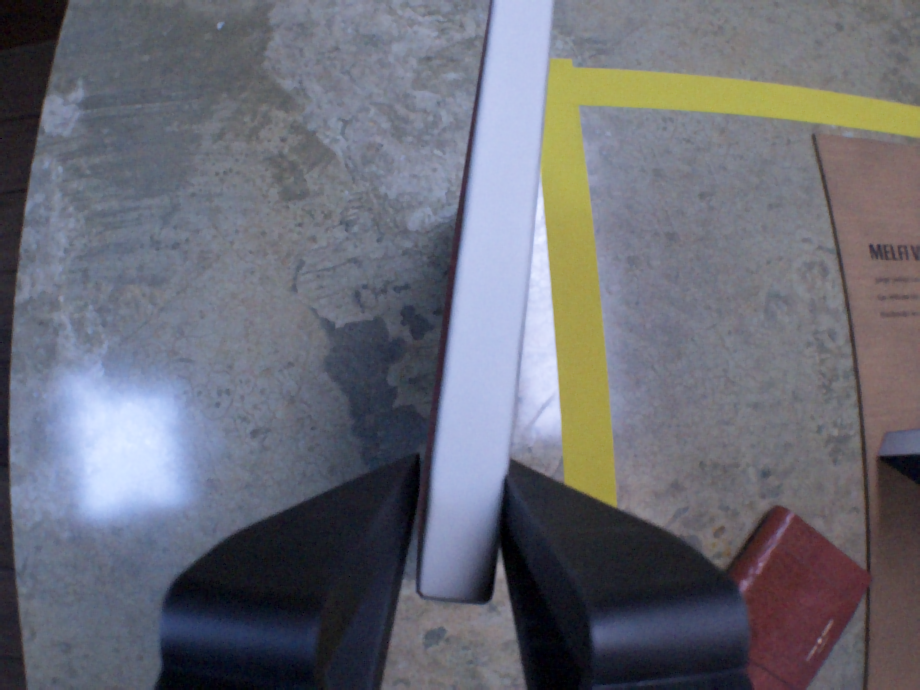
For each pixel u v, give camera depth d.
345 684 0.095
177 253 0.352
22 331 0.336
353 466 0.337
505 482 0.122
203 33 0.381
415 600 0.326
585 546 0.085
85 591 0.311
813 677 0.309
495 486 0.121
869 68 0.417
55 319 0.339
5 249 1.066
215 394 0.339
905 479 0.353
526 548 0.102
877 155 0.396
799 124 0.399
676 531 0.342
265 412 0.339
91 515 0.320
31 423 0.327
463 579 0.117
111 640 0.307
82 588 0.312
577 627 0.072
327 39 0.385
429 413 0.346
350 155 0.370
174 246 0.353
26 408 0.328
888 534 0.345
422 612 0.325
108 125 0.365
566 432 0.348
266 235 0.358
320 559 0.080
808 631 0.314
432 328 0.354
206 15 0.384
